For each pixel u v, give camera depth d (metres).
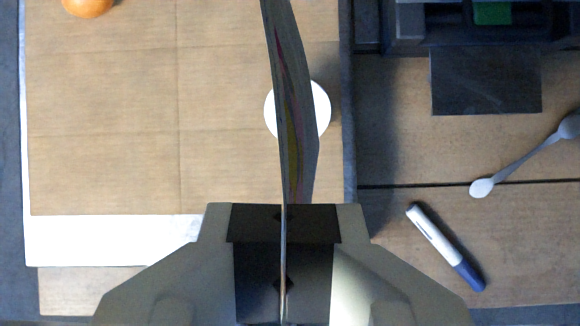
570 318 1.522
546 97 0.652
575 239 0.653
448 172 0.658
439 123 0.657
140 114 0.584
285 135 0.148
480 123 0.655
